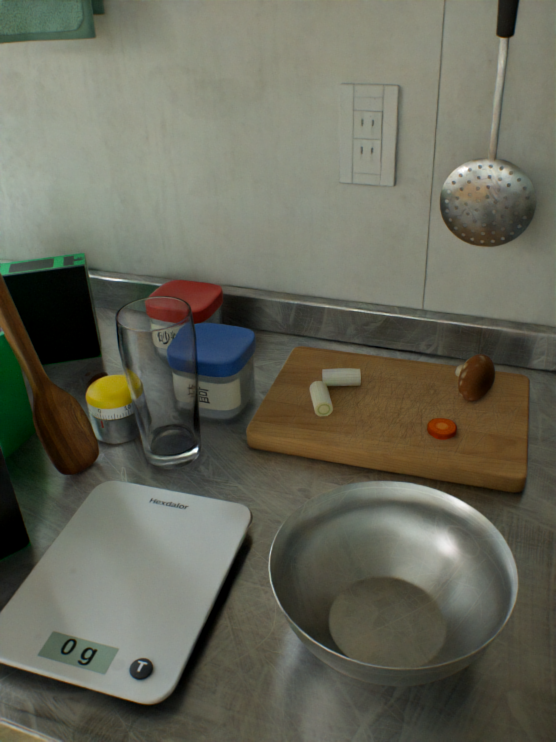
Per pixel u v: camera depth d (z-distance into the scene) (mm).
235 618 589
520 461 714
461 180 769
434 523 612
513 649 551
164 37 867
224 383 832
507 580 536
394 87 797
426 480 729
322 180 893
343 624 575
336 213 910
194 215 983
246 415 840
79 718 514
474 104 785
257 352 965
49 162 1020
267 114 873
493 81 766
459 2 737
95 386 792
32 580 608
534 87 754
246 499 715
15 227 1105
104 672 527
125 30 879
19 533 654
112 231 1045
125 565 620
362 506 624
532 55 739
